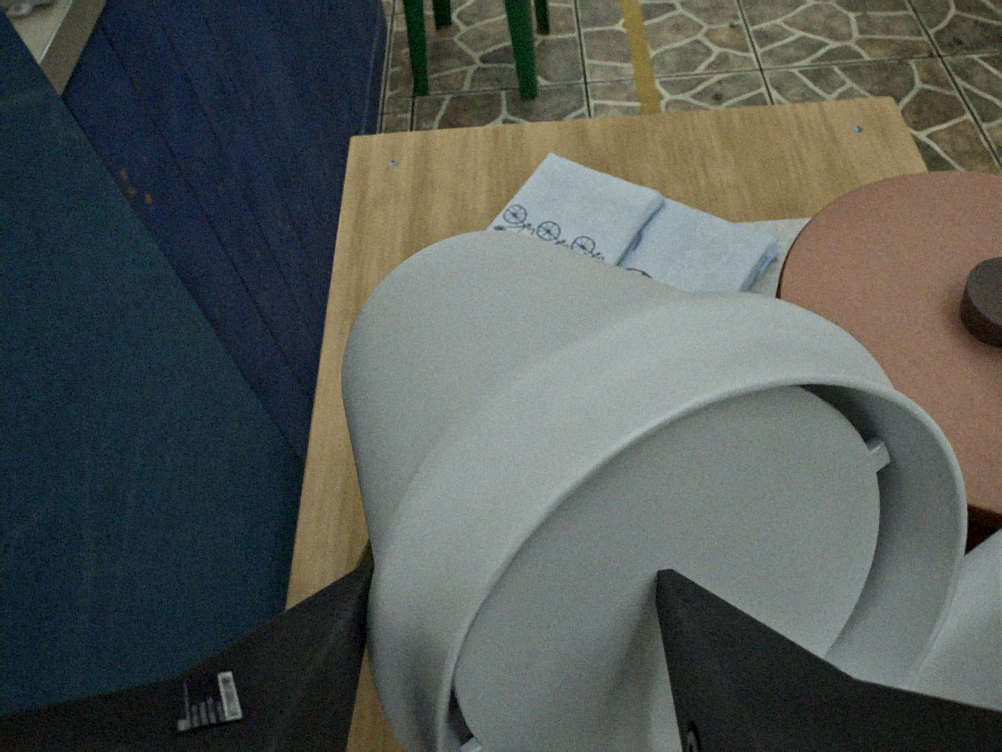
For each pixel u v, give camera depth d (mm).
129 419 352
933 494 140
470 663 127
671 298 123
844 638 164
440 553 114
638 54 2030
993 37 1966
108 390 336
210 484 431
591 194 598
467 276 179
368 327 201
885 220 350
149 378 372
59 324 305
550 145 660
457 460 115
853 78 1915
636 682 144
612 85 1966
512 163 651
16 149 286
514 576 123
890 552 156
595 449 104
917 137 1782
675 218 582
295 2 1322
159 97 815
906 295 327
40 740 81
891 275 333
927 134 1785
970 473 283
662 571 133
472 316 156
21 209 286
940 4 2059
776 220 590
